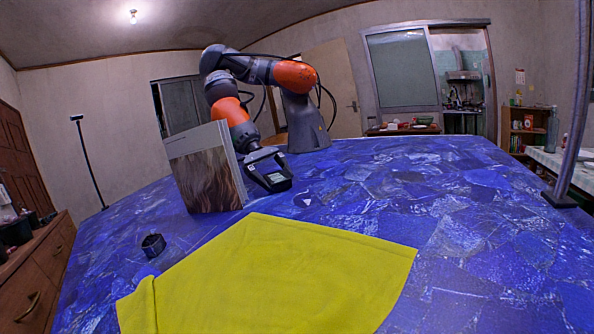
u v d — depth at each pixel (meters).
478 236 0.209
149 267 0.291
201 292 0.232
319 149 0.925
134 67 1.711
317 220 0.380
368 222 0.336
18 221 0.201
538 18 0.753
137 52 1.672
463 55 2.908
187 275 0.269
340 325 0.157
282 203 0.481
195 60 2.551
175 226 0.454
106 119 1.512
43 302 0.155
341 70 2.391
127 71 1.636
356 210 0.383
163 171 2.305
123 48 1.402
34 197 0.589
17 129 0.507
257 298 0.219
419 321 0.139
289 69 0.790
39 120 0.773
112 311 0.168
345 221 0.356
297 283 0.236
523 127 1.333
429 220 0.290
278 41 2.856
